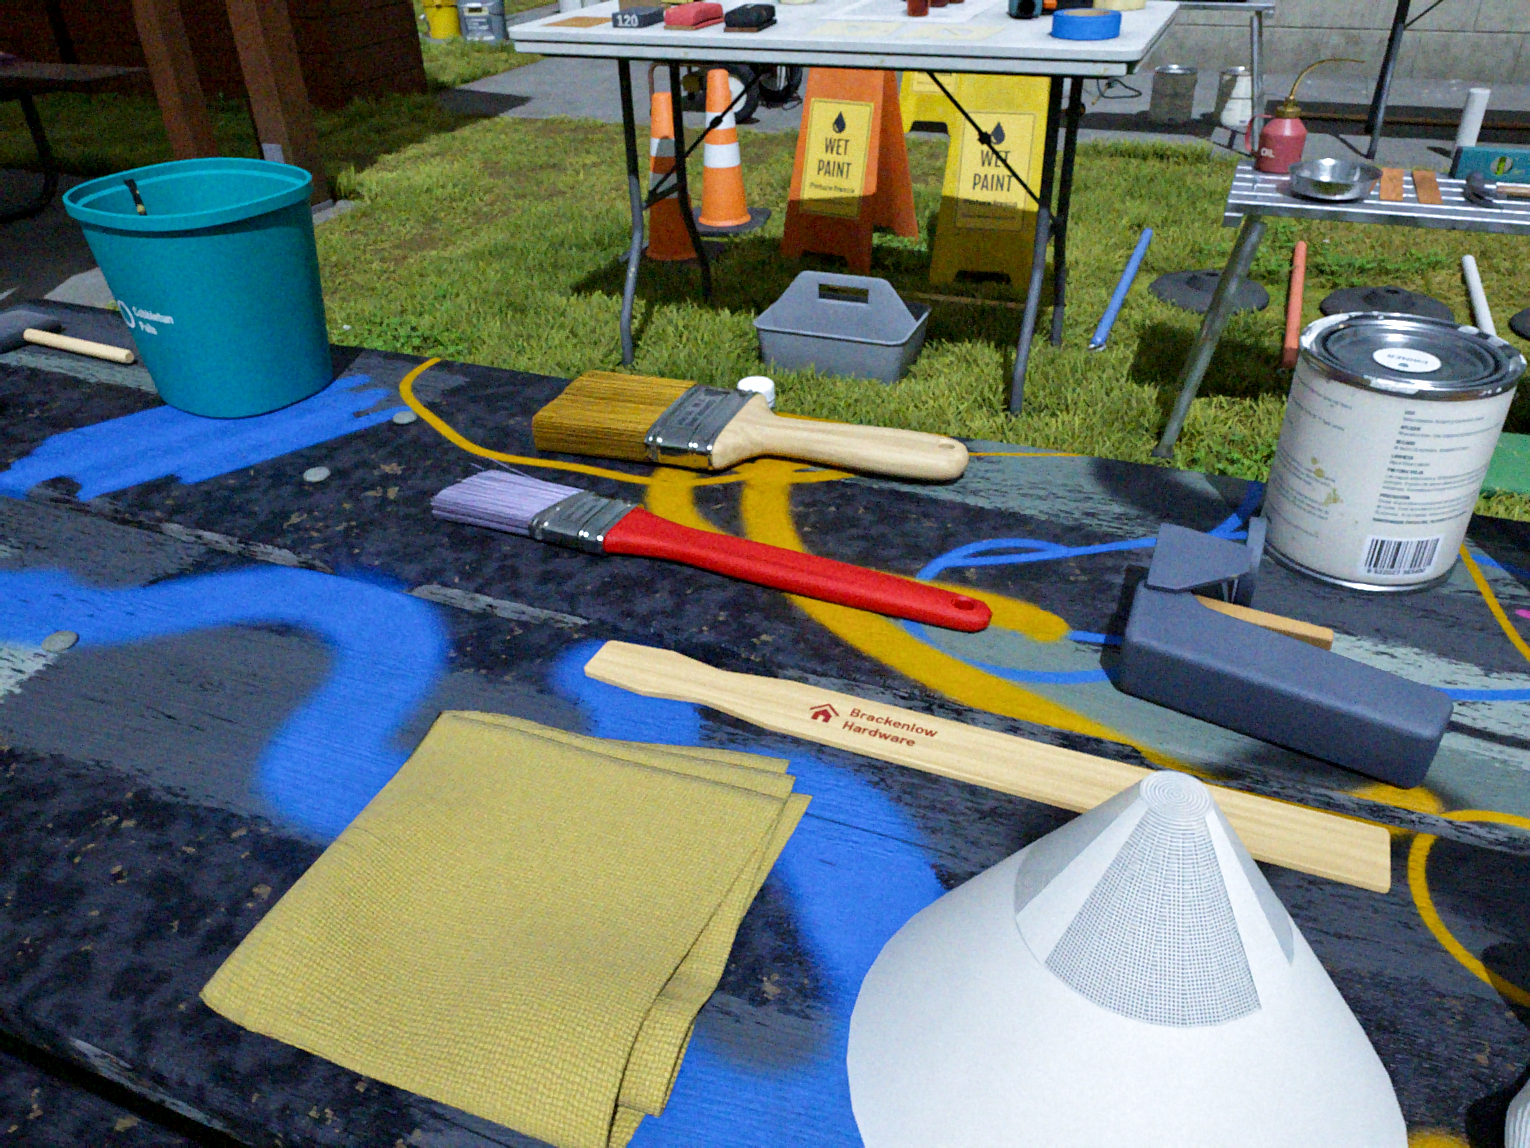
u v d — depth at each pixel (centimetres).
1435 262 306.1
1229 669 42.5
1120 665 45.4
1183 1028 26.0
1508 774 41.7
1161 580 46.4
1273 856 38.3
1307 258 322.8
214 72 533.1
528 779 42.3
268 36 357.5
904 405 243.1
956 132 297.8
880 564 54.7
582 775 42.4
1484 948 35.4
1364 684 41.3
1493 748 42.8
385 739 45.1
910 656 48.6
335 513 60.4
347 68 511.6
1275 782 42.3
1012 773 42.0
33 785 43.4
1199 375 212.8
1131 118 475.5
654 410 64.9
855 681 47.8
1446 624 49.4
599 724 45.5
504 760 43.3
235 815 41.8
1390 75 400.6
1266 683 41.9
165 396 72.0
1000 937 29.0
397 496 61.8
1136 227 346.1
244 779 43.4
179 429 69.7
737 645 49.7
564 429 64.4
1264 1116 26.3
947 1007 29.7
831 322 264.7
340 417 70.5
